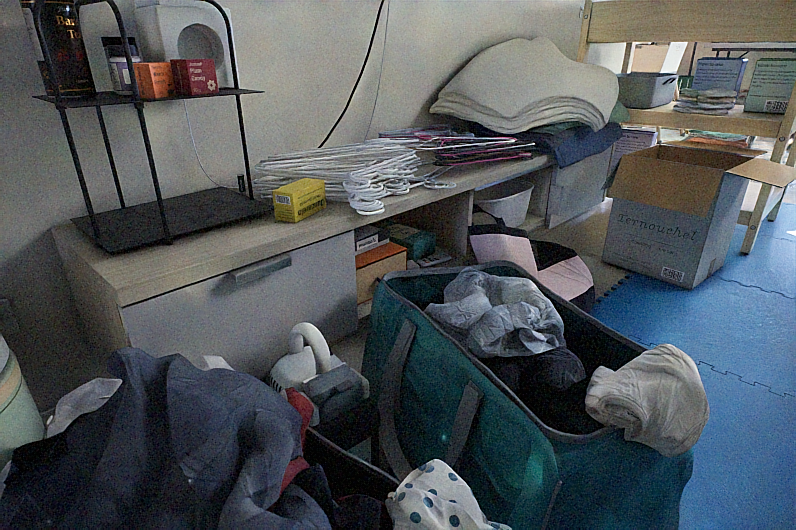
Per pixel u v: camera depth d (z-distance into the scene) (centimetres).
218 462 39.3
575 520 66.0
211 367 54.9
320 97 127.7
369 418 87.4
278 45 114.9
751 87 194.6
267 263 84.6
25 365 96.4
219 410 41.0
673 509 73.7
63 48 76.1
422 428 87.7
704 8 172.5
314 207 98.5
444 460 82.5
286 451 41.1
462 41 161.3
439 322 88.9
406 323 91.9
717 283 165.2
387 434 94.4
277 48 115.0
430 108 156.1
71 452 42.5
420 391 86.9
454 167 134.8
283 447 41.2
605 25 196.7
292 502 42.1
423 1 143.7
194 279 77.1
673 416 64.9
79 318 101.0
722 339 134.2
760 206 178.2
